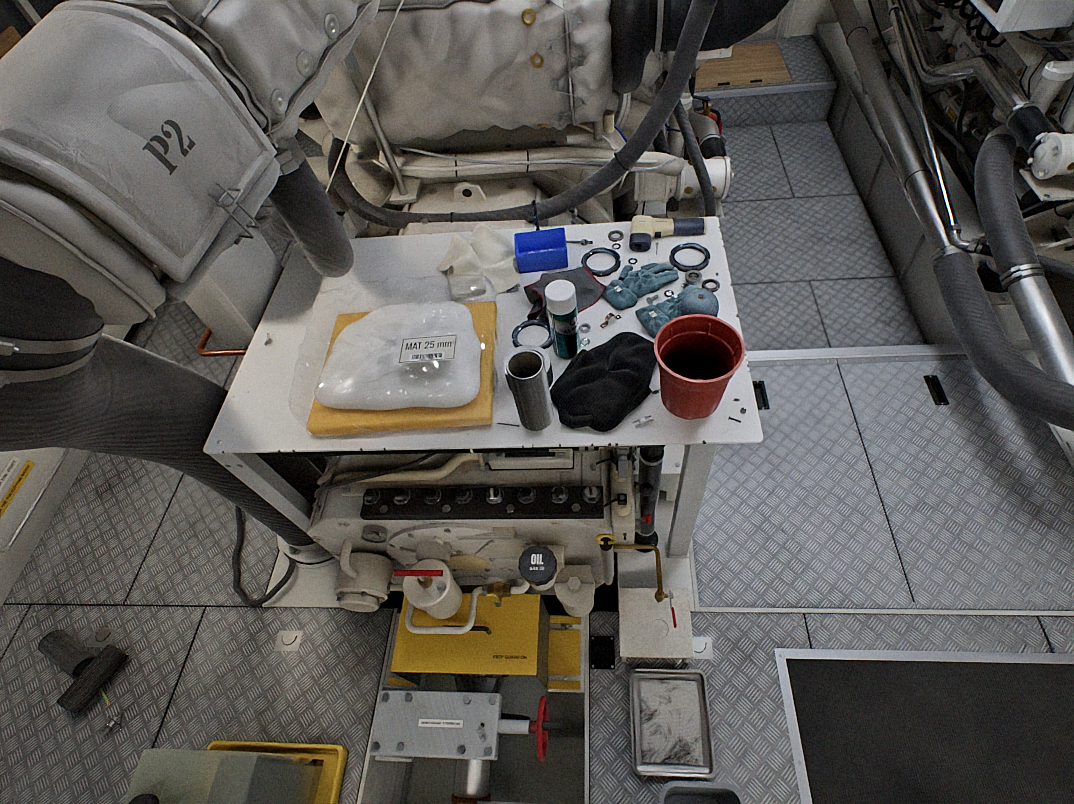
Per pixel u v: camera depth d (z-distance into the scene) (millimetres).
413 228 1584
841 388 2068
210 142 816
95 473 2194
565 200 1504
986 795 1365
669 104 1303
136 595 1885
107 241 730
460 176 1682
